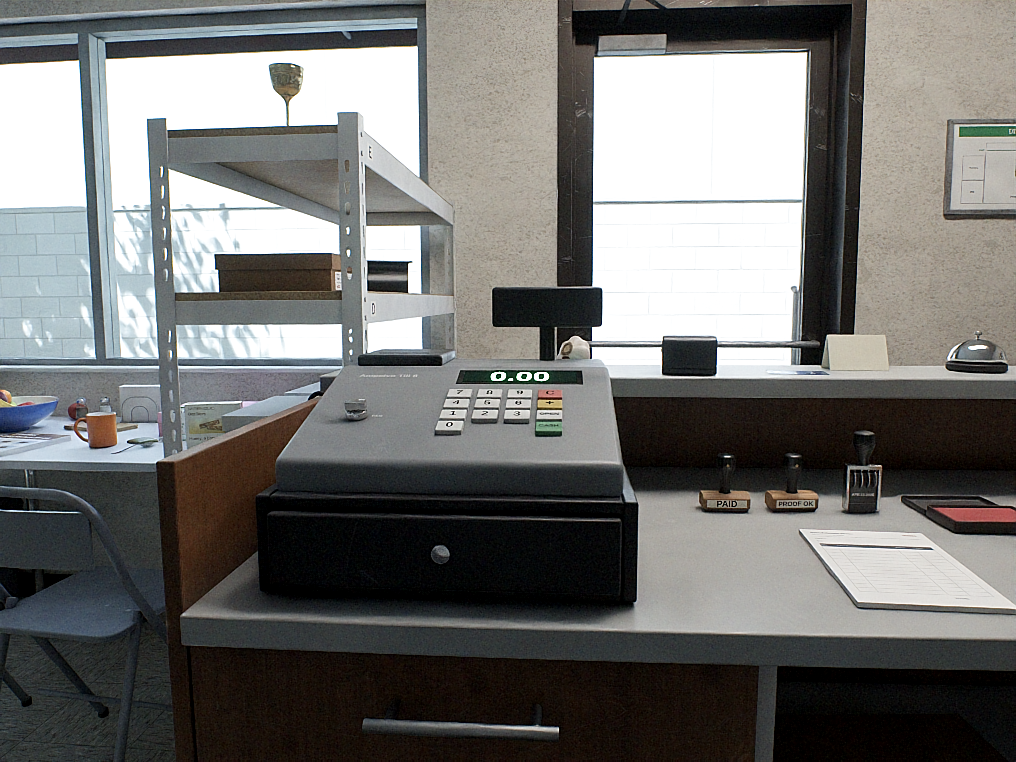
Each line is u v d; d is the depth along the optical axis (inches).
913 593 26.54
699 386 41.17
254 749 26.42
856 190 94.74
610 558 25.51
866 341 44.92
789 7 93.48
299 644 25.31
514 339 100.88
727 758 25.04
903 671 48.40
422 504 26.33
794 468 37.44
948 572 28.53
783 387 40.81
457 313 101.10
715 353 41.52
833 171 99.07
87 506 56.46
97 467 74.95
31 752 72.37
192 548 26.58
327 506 26.62
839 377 40.67
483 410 30.37
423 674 25.57
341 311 52.44
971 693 47.12
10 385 107.53
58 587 70.01
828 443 47.15
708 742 25.03
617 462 26.52
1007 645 23.38
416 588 26.20
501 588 25.94
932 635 23.67
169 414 54.20
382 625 24.99
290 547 26.39
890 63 93.13
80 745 73.68
